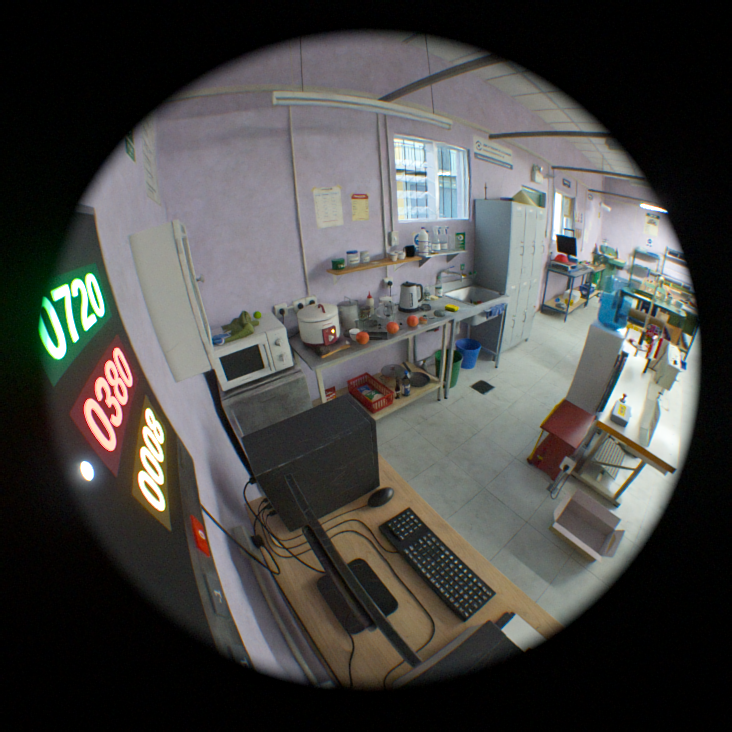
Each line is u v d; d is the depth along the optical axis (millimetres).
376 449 862
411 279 2424
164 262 544
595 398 1746
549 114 2266
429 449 2045
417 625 526
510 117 2196
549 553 1155
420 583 645
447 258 2547
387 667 418
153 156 791
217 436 1079
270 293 1786
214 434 1024
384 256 2168
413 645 472
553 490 1533
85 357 148
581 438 1431
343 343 1802
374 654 455
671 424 923
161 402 491
